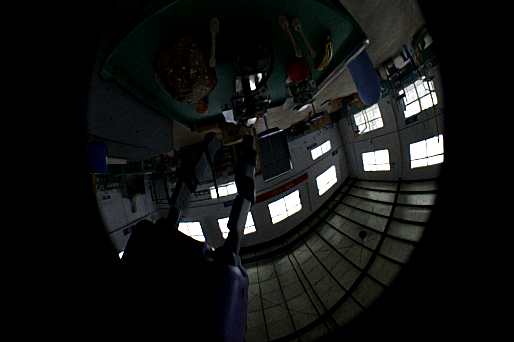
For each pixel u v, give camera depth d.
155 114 0.313
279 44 0.261
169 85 0.151
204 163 0.079
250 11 0.159
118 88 0.098
